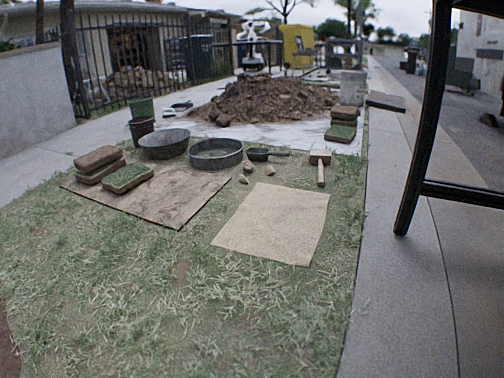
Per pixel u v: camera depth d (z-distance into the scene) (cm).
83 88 251.9
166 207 99.0
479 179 108.1
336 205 97.5
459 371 36.2
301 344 49.6
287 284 65.6
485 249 66.6
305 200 101.7
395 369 40.2
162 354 47.7
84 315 54.6
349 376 40.6
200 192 108.5
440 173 117.1
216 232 86.6
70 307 56.2
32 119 198.8
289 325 54.4
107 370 42.4
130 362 45.0
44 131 214.1
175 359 46.8
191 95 344.0
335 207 96.3
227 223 90.6
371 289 59.7
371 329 49.6
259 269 71.0
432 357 40.7
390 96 264.6
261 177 120.9
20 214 96.4
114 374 41.8
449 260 65.4
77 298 59.3
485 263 61.5
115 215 96.5
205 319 56.6
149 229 88.5
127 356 46.2
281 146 148.9
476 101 334.6
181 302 61.0
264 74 258.2
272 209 97.0
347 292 59.0
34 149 185.0
